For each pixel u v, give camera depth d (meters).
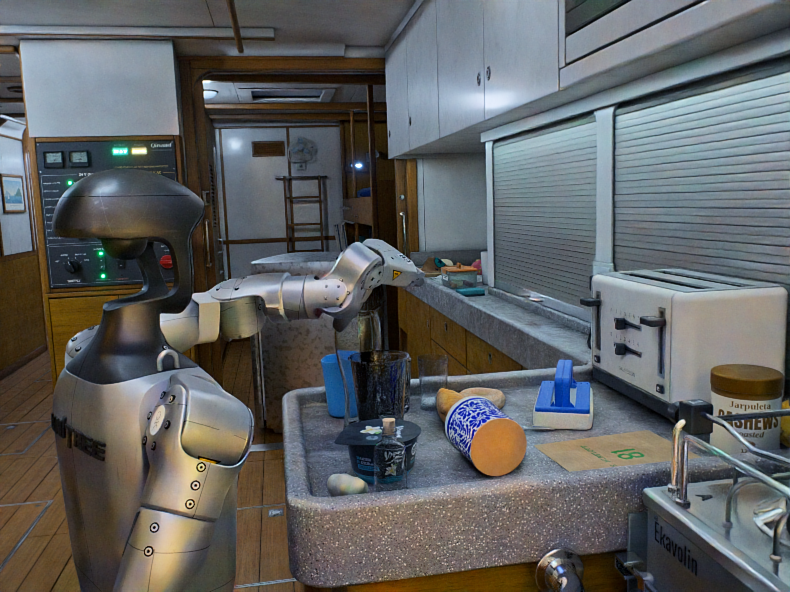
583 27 1.344
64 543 2.718
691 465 0.854
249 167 6.471
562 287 1.986
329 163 6.597
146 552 0.552
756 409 0.907
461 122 2.187
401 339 3.705
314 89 4.756
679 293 1.039
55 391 0.728
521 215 2.284
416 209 3.647
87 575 0.727
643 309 1.127
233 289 0.907
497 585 0.838
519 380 1.321
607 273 1.300
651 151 1.482
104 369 0.660
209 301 0.896
